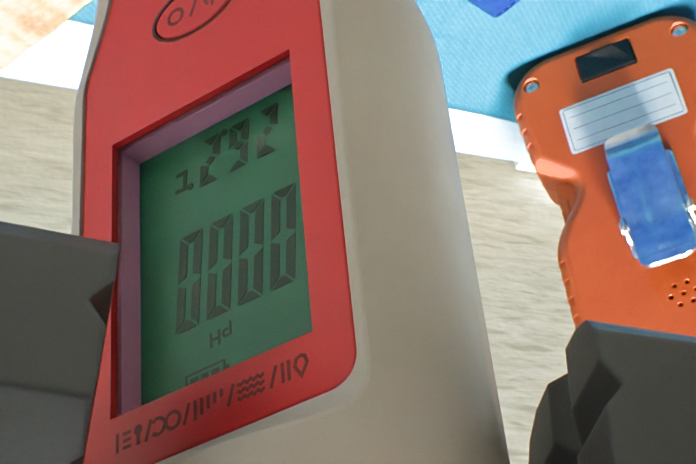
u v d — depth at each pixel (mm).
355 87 129
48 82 500
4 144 531
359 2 136
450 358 119
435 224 126
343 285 118
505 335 571
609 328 117
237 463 107
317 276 120
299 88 132
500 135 556
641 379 113
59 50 487
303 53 133
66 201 526
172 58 144
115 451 125
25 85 552
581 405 117
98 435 127
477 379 121
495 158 633
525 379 561
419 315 118
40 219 517
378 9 137
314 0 136
